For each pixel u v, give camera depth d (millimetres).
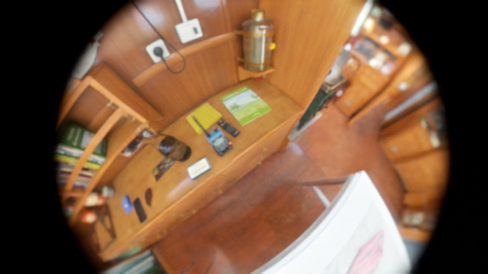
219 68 466
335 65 430
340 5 100
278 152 1314
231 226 1025
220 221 1041
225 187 978
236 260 883
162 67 280
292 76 464
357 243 289
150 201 384
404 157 945
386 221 302
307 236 337
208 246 932
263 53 385
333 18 145
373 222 313
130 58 170
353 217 337
